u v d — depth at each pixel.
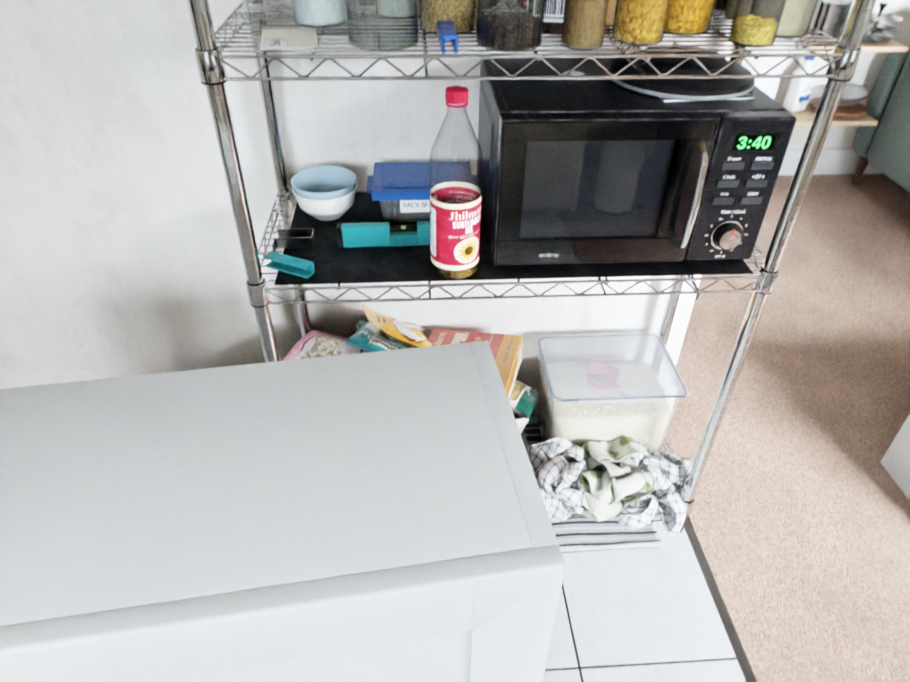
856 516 1.600
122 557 0.619
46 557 0.618
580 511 1.447
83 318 1.525
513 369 1.403
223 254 1.446
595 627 1.368
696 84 1.010
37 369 1.607
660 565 1.485
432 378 0.826
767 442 1.789
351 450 0.729
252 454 0.722
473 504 0.673
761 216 1.062
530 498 0.680
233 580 0.602
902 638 1.359
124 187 1.336
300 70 1.220
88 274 1.454
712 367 2.036
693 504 1.494
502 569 0.615
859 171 3.069
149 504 0.667
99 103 1.232
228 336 1.584
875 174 3.207
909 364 2.061
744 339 1.198
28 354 1.577
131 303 1.508
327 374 0.829
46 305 1.496
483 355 0.863
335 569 0.612
